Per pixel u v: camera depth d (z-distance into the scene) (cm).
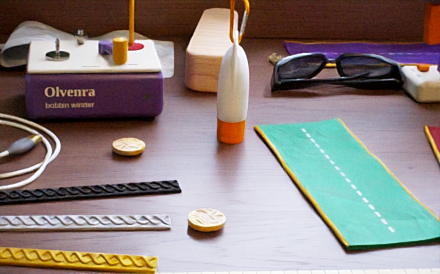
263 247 65.7
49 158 77.2
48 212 69.1
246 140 84.2
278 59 108.0
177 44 111.7
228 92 80.7
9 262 61.6
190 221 67.2
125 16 112.6
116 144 79.8
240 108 81.5
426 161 81.7
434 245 67.2
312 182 75.5
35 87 83.3
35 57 86.2
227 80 80.5
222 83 81.0
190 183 75.1
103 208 70.1
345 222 69.2
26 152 79.3
